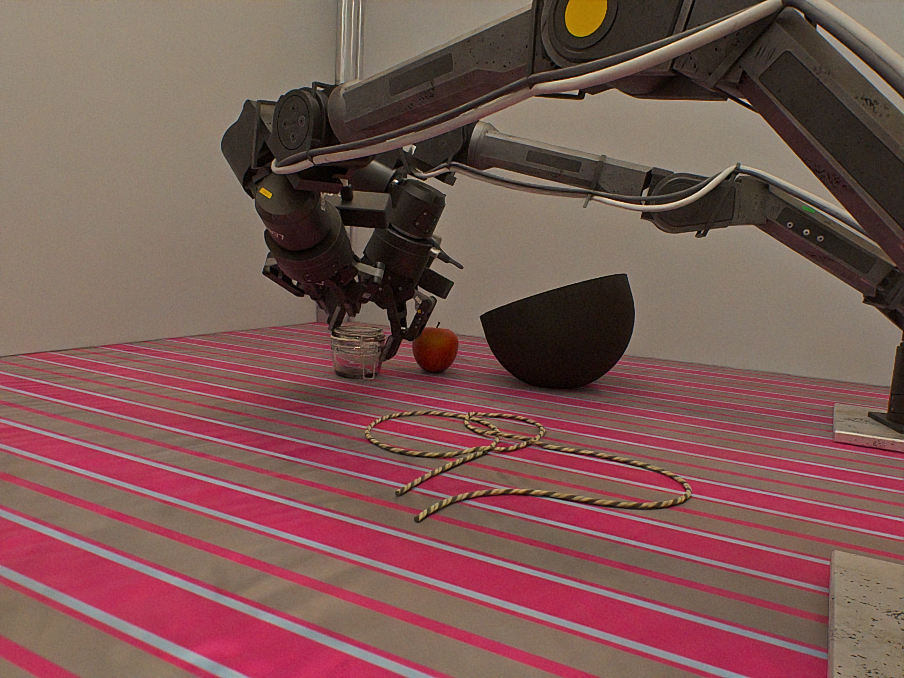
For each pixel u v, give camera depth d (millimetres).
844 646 308
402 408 754
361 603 346
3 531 404
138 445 577
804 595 380
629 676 298
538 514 475
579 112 1244
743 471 596
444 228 1395
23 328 938
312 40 1366
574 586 376
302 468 542
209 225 1195
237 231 1251
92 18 974
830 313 1087
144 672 283
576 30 384
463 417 721
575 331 833
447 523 451
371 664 297
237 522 435
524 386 911
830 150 323
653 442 673
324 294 793
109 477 500
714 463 615
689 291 1184
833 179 327
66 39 945
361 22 1429
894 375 743
